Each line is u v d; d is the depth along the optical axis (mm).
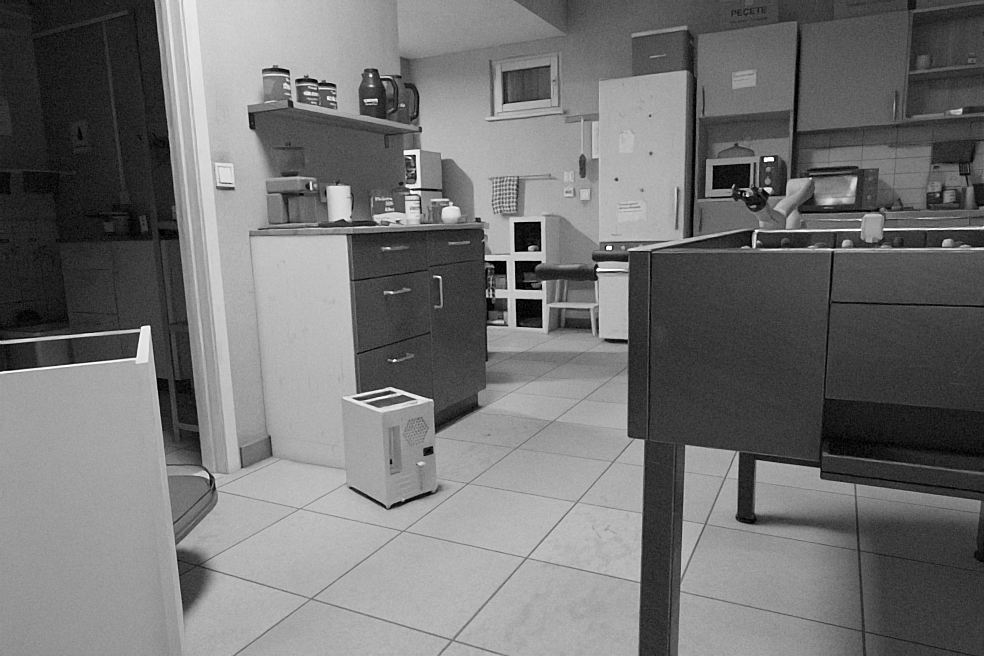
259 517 2160
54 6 4304
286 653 1469
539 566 1807
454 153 5988
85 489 934
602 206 4808
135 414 950
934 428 827
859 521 2020
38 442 902
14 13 4316
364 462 2259
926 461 790
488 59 5698
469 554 1882
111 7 4073
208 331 2457
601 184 4785
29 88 4453
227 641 1518
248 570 1829
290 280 2523
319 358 2522
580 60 5351
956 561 1777
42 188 4334
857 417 864
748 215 4568
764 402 840
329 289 2446
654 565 955
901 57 4138
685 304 864
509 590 1694
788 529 1980
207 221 2392
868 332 776
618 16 5165
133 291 3785
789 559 1809
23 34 4389
